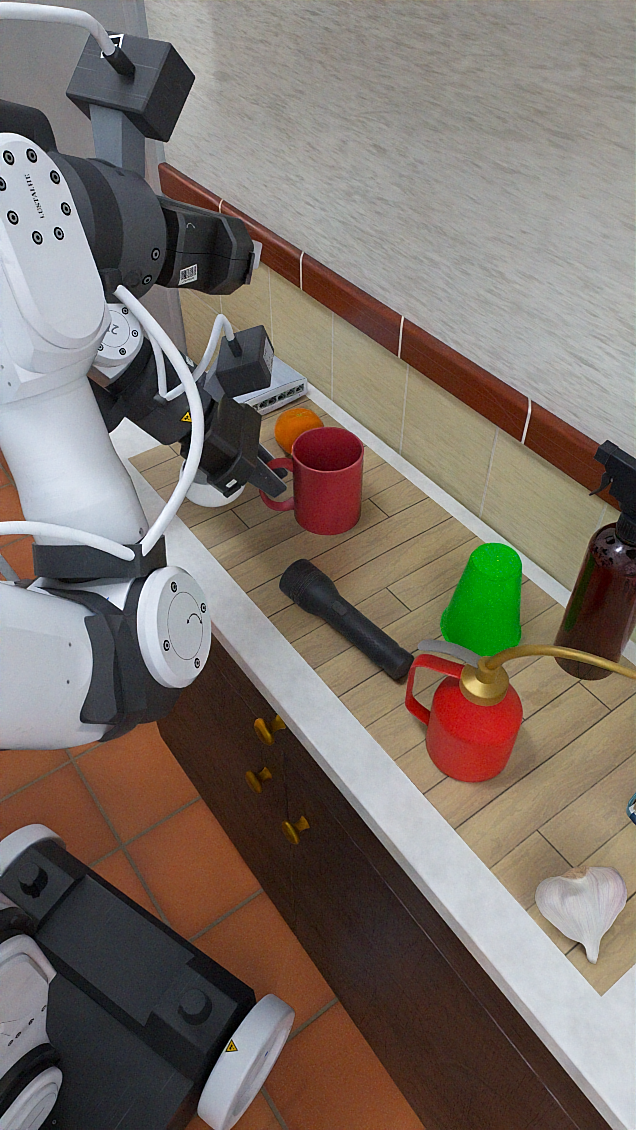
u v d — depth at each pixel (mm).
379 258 916
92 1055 1211
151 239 518
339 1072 1342
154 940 1302
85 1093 1177
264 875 1379
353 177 891
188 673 506
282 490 901
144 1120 1155
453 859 672
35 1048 1081
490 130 710
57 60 1412
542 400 804
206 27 995
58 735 442
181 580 509
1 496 2319
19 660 394
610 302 686
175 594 500
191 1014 1177
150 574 495
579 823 692
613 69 594
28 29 1457
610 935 629
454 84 720
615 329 694
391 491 984
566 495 821
